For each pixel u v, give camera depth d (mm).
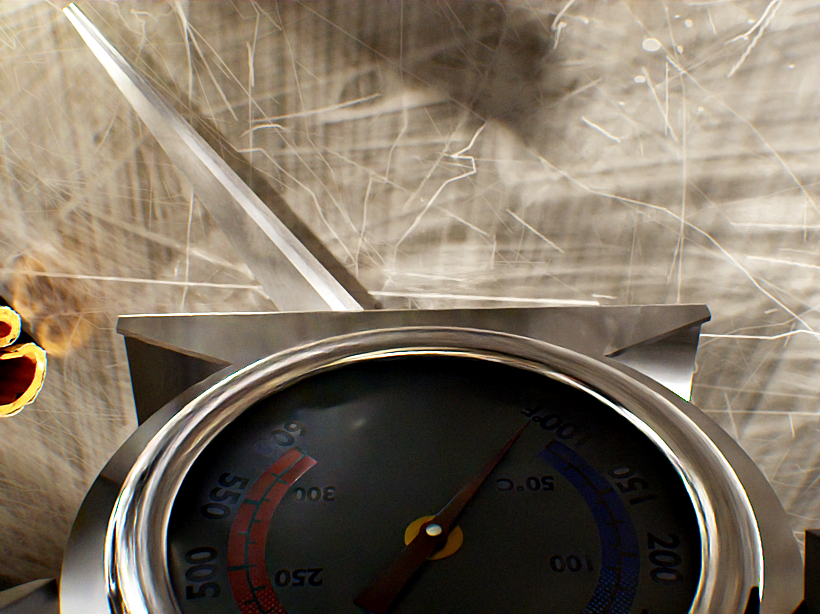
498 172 169
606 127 156
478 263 184
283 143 183
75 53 189
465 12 153
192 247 211
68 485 302
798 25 135
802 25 135
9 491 319
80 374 259
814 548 98
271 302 213
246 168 191
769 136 147
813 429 179
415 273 191
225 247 207
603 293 177
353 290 201
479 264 184
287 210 194
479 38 154
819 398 174
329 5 161
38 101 201
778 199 153
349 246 193
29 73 197
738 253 161
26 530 333
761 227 157
